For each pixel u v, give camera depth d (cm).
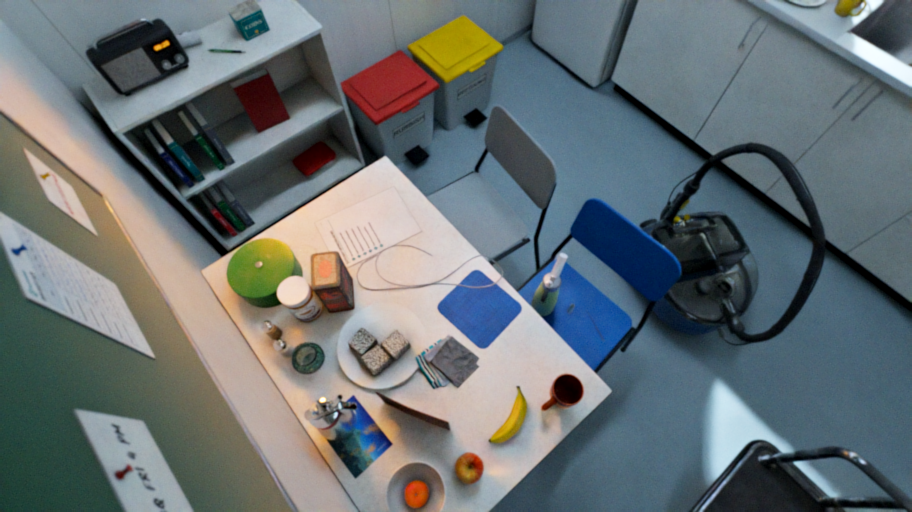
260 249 142.4
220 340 112.0
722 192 253.3
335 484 117.2
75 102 155.4
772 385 207.8
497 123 176.3
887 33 196.1
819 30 177.2
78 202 81.0
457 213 193.2
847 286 229.3
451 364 134.9
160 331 74.6
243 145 201.8
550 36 283.4
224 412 75.6
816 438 198.1
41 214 63.9
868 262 218.1
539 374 135.1
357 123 249.1
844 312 223.3
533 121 274.5
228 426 72.9
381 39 234.2
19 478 31.1
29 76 120.8
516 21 294.0
